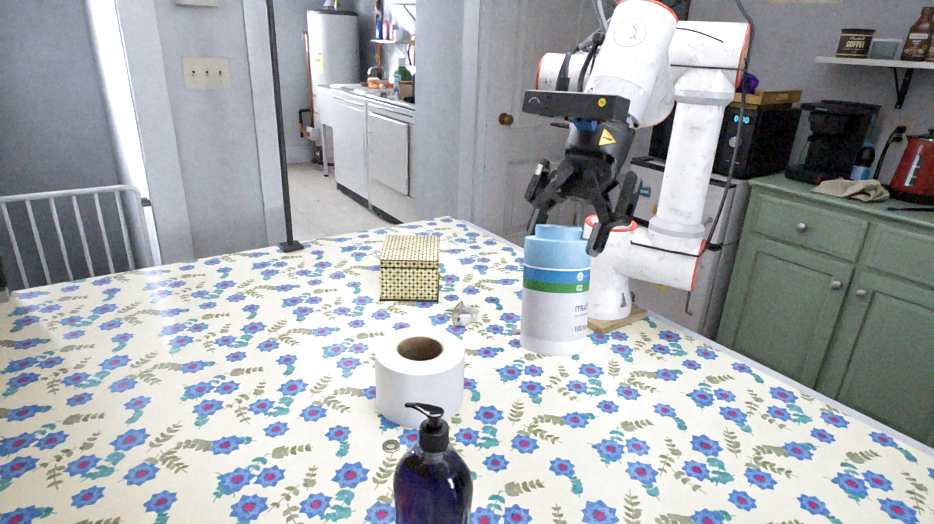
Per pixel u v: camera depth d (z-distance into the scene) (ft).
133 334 3.734
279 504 2.460
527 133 10.058
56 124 15.008
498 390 3.324
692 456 2.864
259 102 7.163
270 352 3.602
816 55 7.398
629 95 2.089
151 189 6.774
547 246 2.047
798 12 7.482
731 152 7.112
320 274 4.778
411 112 11.482
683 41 3.374
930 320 5.599
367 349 3.687
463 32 9.136
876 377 6.104
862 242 5.996
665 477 2.717
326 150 17.294
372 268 4.948
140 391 3.164
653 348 3.863
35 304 4.061
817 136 6.752
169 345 3.627
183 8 6.411
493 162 9.822
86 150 15.588
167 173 6.817
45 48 14.359
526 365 3.592
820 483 2.725
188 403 3.084
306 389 3.250
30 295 4.188
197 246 7.378
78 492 2.473
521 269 5.076
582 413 3.155
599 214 2.073
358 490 2.555
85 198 15.952
